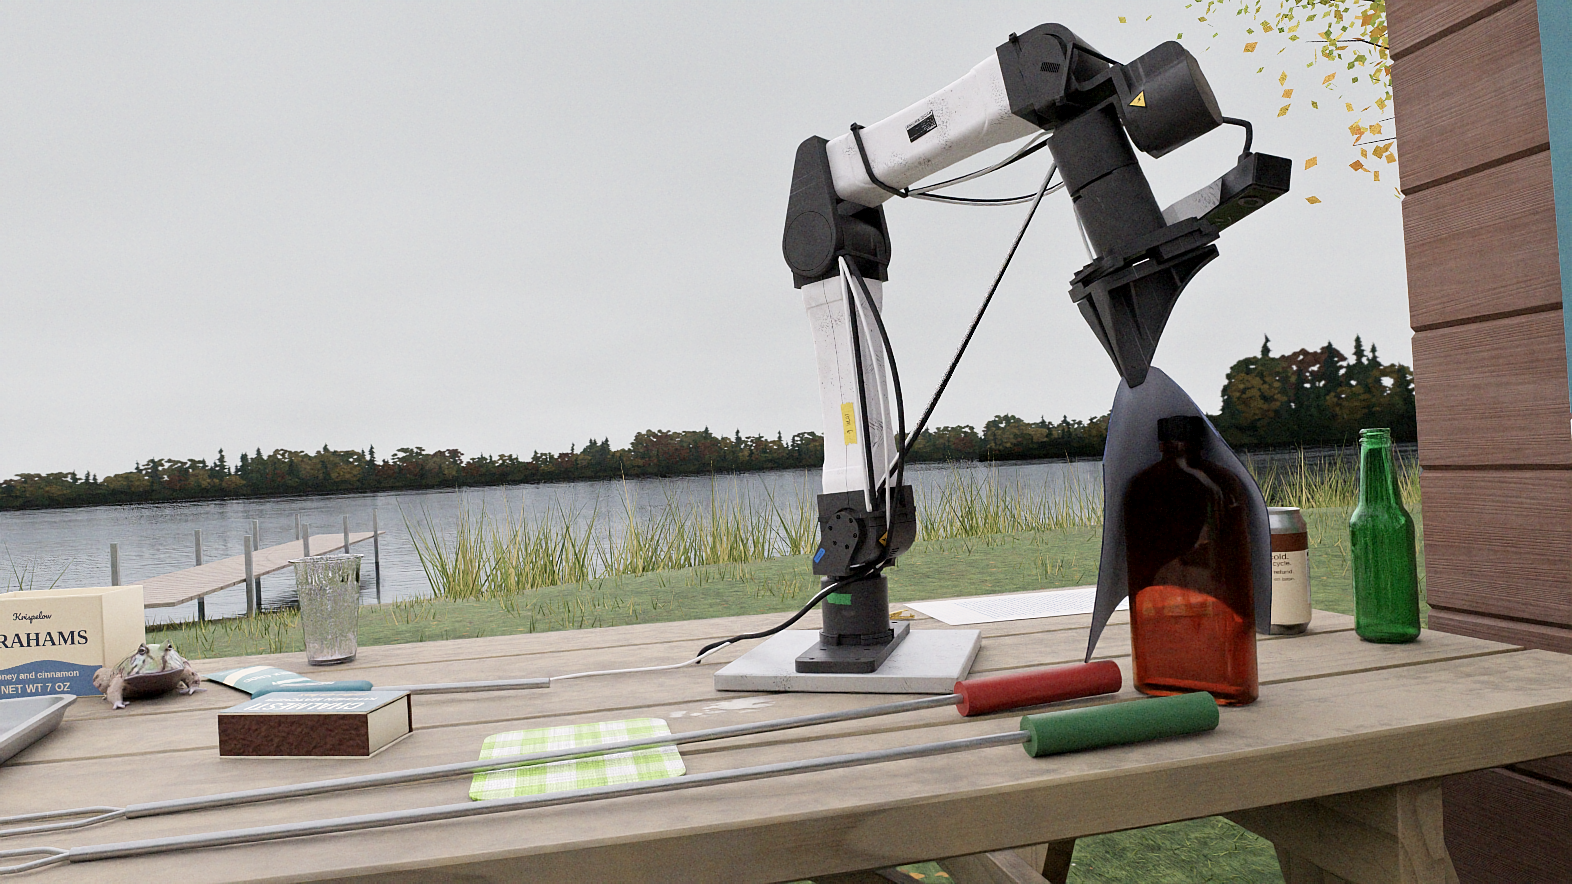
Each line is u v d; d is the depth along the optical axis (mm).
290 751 701
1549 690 701
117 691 891
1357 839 685
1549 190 895
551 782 616
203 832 555
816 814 549
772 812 551
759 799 574
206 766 689
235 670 993
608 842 523
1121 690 783
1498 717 654
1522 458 936
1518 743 658
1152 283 758
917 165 859
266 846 530
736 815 550
